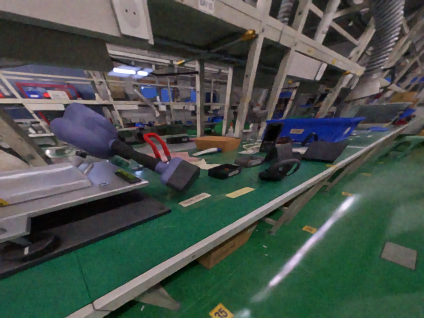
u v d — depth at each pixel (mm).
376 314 693
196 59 758
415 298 746
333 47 4815
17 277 153
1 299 134
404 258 946
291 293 787
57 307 127
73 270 158
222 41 638
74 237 187
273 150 450
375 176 2137
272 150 446
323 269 900
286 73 754
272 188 315
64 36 481
